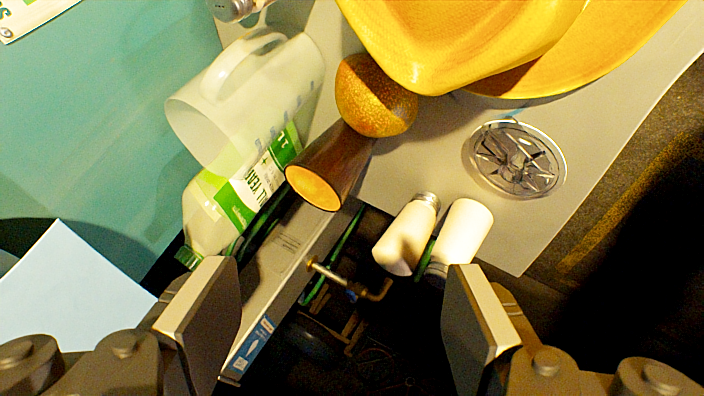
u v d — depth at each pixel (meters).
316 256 1.081
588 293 2.039
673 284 1.569
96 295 0.267
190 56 0.462
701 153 1.066
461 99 0.365
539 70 0.284
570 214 0.392
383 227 2.836
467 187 0.462
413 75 0.240
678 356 1.974
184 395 0.067
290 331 3.720
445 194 0.498
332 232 1.125
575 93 0.284
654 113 1.072
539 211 0.419
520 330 0.074
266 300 0.951
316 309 5.001
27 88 0.292
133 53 0.382
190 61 0.466
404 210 0.498
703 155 1.071
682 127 1.047
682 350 1.912
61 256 0.224
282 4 0.388
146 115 0.443
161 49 0.415
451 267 0.097
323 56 0.422
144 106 0.433
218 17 0.282
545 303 2.398
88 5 0.307
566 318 2.389
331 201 0.431
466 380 0.075
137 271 0.542
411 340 4.899
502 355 0.064
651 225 1.408
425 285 3.242
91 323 0.271
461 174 0.450
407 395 6.269
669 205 1.283
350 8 0.208
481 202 0.468
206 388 0.075
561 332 2.577
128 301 0.306
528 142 0.326
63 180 0.366
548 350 0.058
